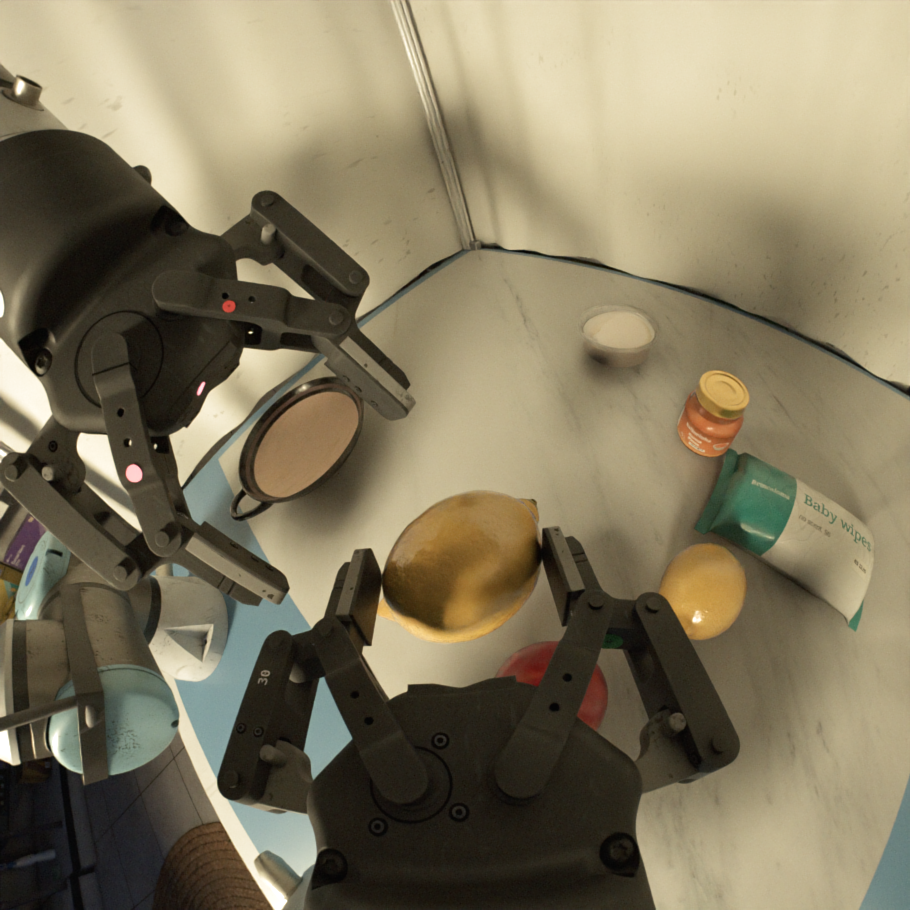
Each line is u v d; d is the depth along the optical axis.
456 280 0.580
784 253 0.279
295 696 0.092
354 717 0.067
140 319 0.070
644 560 0.245
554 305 0.465
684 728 0.057
